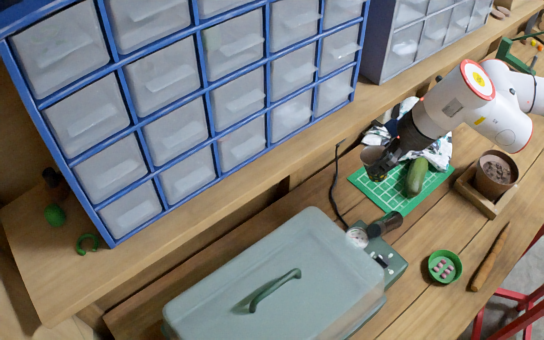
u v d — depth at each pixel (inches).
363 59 24.45
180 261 39.44
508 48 43.86
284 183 41.30
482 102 22.49
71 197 19.63
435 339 31.52
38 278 16.78
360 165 43.18
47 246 17.84
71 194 19.75
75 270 17.14
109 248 17.90
